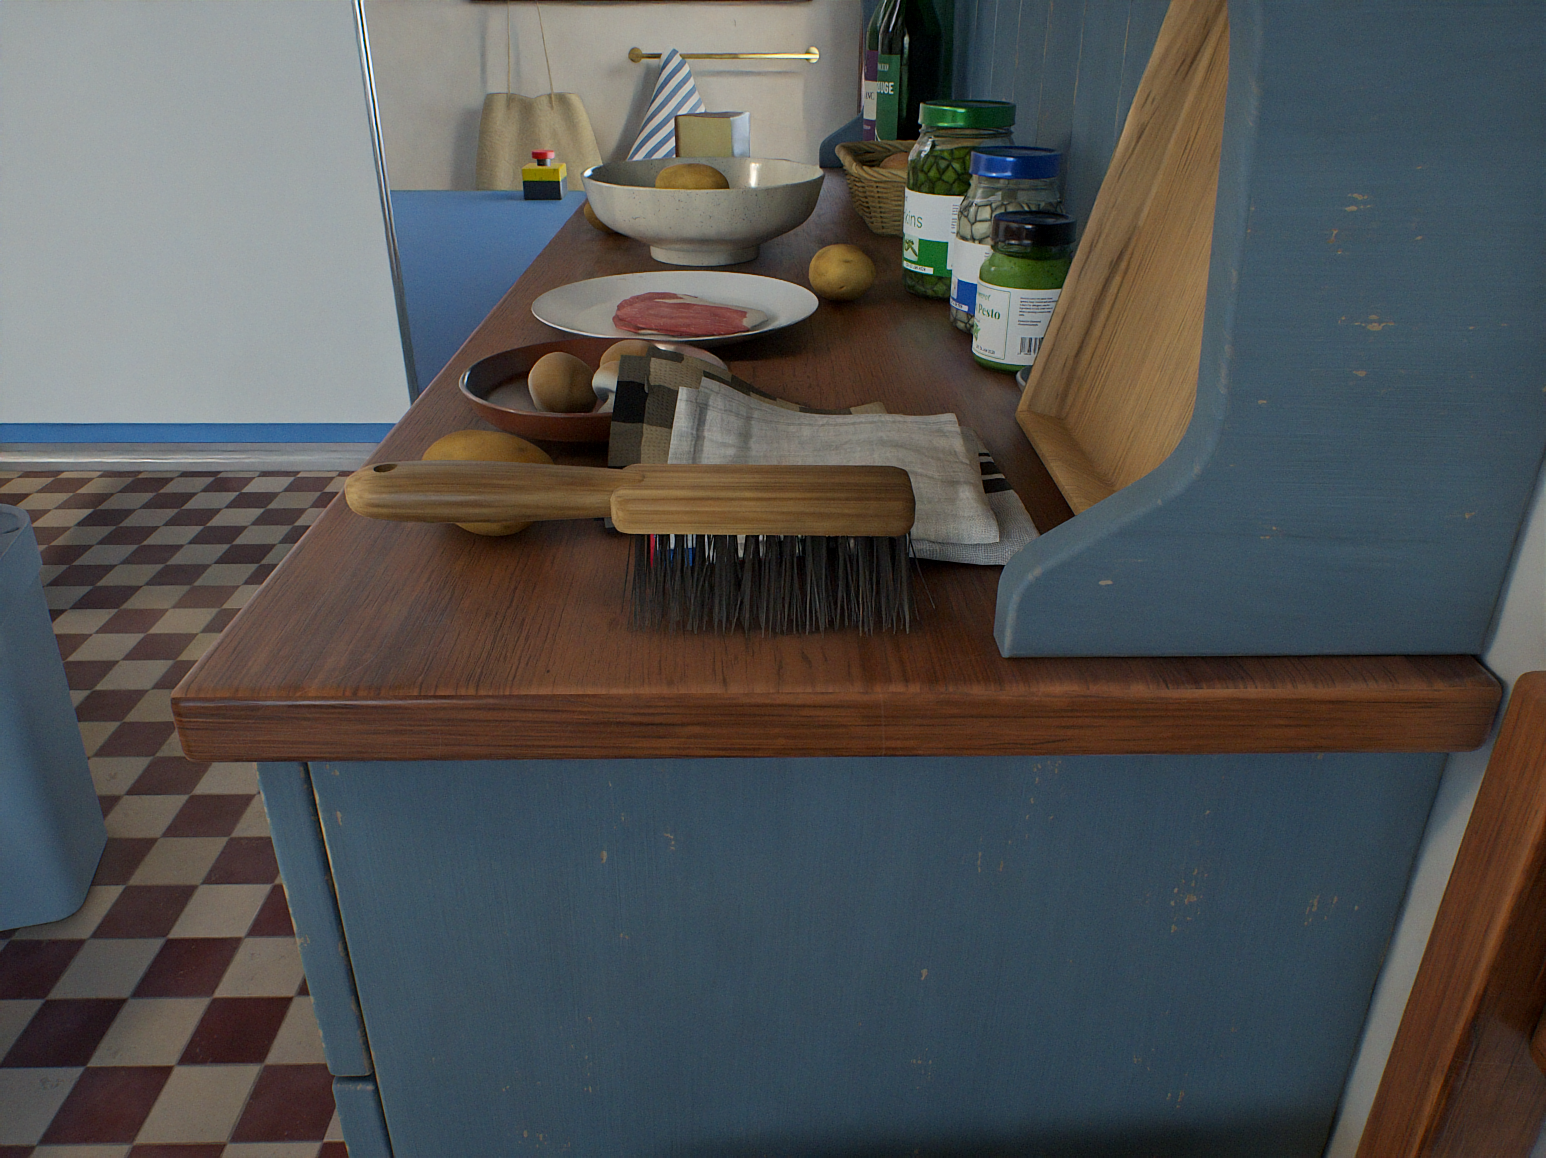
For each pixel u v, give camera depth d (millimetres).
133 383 964
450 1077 487
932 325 807
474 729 387
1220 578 387
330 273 924
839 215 1212
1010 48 1089
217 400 971
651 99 2799
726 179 985
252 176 891
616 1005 470
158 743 1873
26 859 1453
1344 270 341
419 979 462
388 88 2779
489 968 460
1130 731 392
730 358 733
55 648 1514
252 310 937
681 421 548
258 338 948
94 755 1843
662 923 451
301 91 864
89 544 2551
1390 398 359
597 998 468
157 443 1005
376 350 953
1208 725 392
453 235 1750
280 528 2628
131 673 2066
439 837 430
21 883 1467
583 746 391
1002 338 690
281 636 414
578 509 399
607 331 770
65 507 2734
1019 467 564
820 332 790
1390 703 389
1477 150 327
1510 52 316
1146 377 508
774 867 439
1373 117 322
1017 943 458
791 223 957
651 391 555
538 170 2033
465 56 2750
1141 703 387
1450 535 381
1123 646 398
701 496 391
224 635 415
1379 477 371
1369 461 369
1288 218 334
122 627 2216
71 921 1513
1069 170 887
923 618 427
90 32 845
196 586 2370
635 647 408
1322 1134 512
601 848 434
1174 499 374
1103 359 564
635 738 390
